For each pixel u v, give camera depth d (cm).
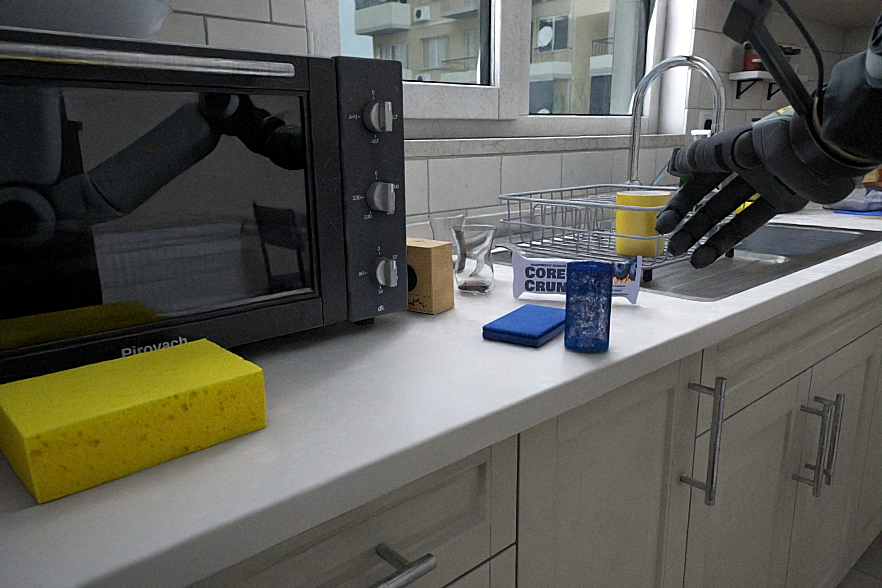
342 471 41.9
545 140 143.5
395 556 48.9
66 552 34.3
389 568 52.3
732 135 51.0
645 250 98.8
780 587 119.8
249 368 47.4
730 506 97.7
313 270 64.9
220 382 45.1
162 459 43.2
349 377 58.0
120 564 33.3
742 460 98.5
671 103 184.3
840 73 41.5
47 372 50.3
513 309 79.8
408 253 77.9
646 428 76.6
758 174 52.9
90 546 34.8
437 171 124.1
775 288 88.8
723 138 51.7
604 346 64.0
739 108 201.3
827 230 138.3
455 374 58.4
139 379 45.6
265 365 61.4
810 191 46.1
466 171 129.2
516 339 66.3
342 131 64.1
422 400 52.8
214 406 45.1
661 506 83.6
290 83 59.4
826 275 96.4
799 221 152.3
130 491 40.0
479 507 58.9
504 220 113.1
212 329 58.4
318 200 63.3
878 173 200.7
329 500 41.2
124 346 53.7
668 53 182.6
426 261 76.5
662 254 102.8
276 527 38.9
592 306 65.4
